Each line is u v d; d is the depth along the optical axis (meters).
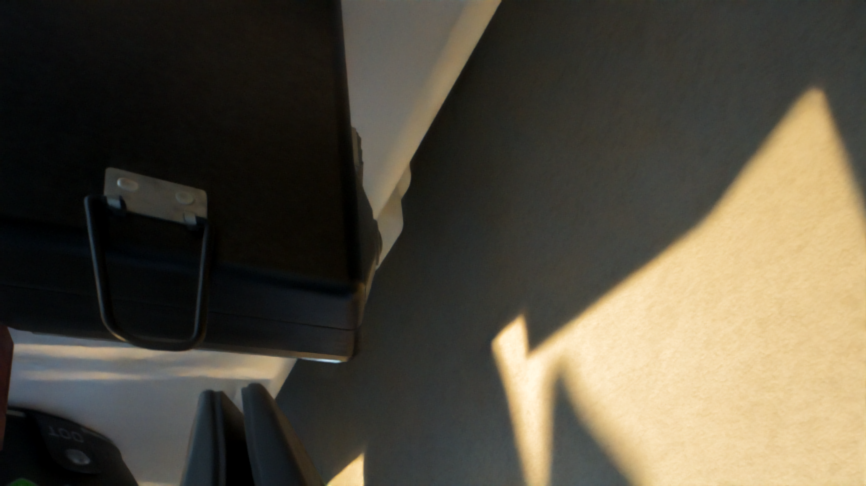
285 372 0.330
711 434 0.260
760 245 0.242
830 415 0.215
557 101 0.368
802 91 0.229
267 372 0.322
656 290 0.291
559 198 0.362
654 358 0.290
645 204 0.299
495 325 0.422
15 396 0.295
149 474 0.465
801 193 0.228
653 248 0.293
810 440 0.221
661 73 0.293
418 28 0.145
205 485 0.061
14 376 0.275
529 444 0.380
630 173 0.310
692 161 0.274
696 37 0.275
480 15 0.146
